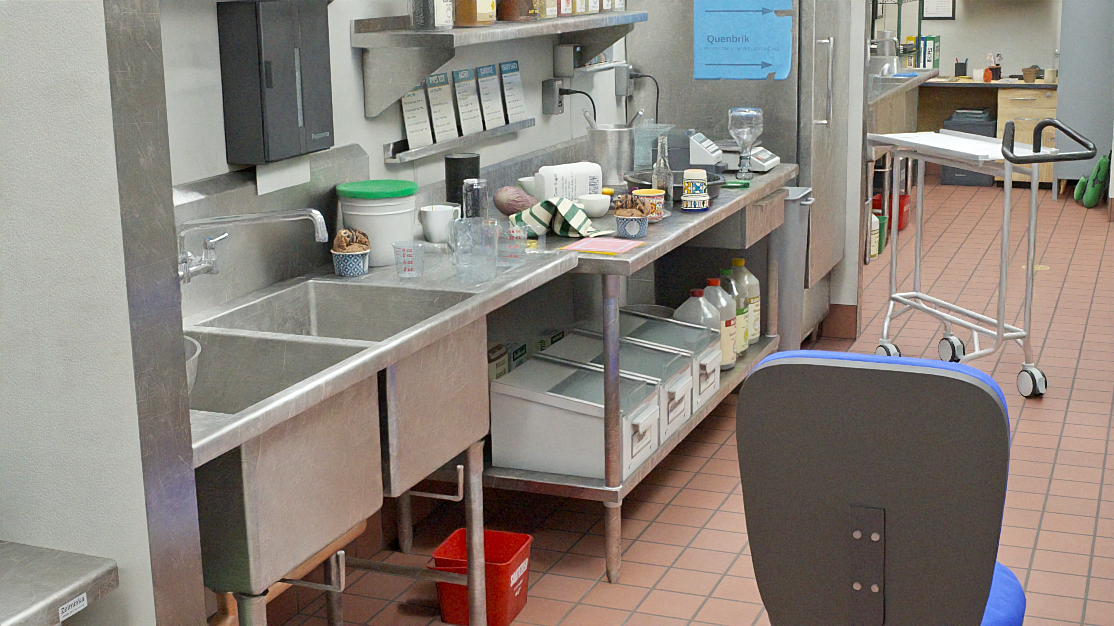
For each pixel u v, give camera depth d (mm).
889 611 2503
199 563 1999
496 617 3679
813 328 6127
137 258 1832
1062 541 4168
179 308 1919
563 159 5201
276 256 3496
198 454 2268
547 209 3955
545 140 5119
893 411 2358
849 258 6346
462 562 3661
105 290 1836
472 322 3284
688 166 4942
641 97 5810
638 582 3960
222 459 2515
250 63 3296
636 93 5815
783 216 5253
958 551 2411
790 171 5200
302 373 2971
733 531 4299
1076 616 3693
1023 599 2753
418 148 4146
